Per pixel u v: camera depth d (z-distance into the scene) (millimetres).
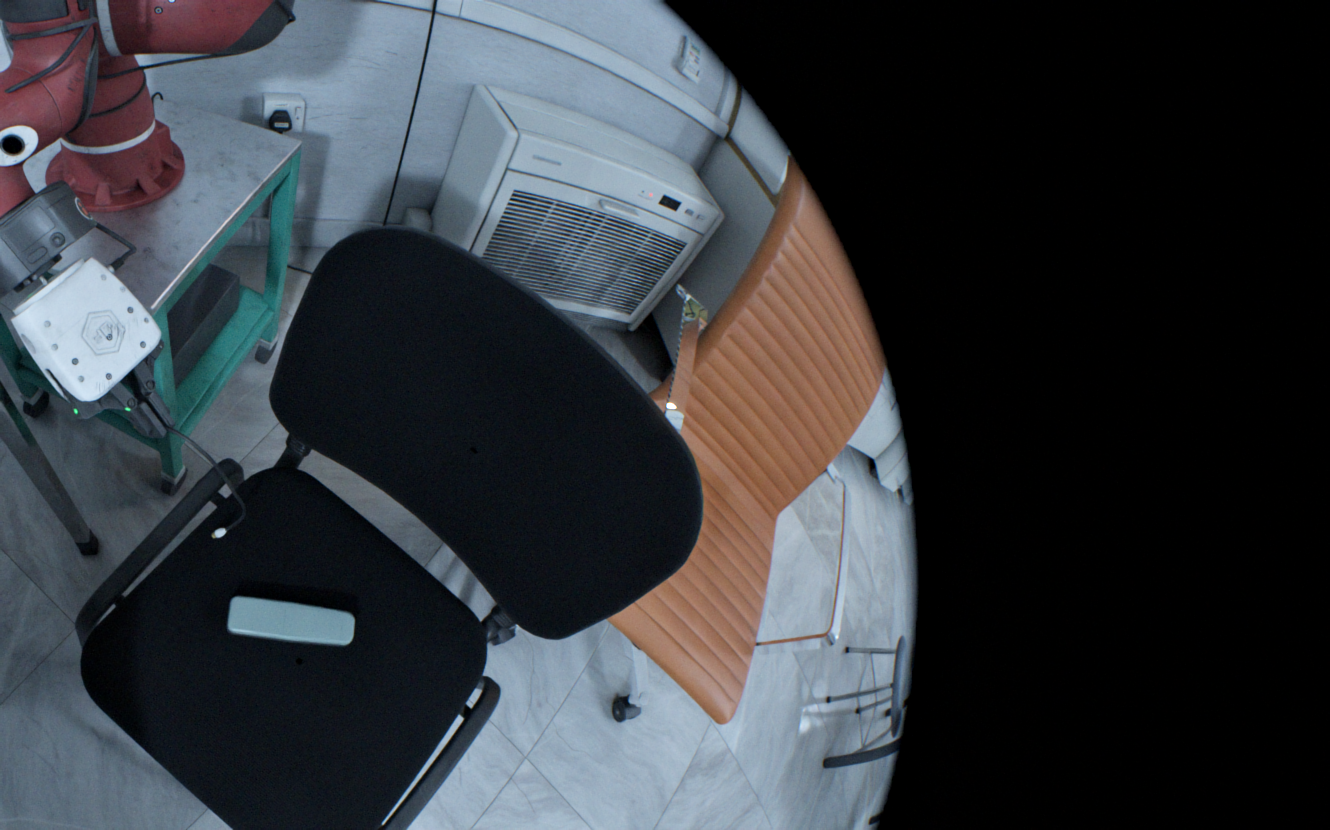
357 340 538
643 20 352
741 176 532
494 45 673
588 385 389
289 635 676
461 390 503
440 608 685
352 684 677
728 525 682
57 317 445
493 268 405
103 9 379
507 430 494
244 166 715
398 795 646
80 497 1296
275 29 396
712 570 673
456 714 661
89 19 314
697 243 778
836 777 761
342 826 641
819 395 419
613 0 360
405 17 680
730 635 642
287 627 678
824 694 859
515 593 612
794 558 985
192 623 719
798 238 283
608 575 466
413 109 878
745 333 506
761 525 663
